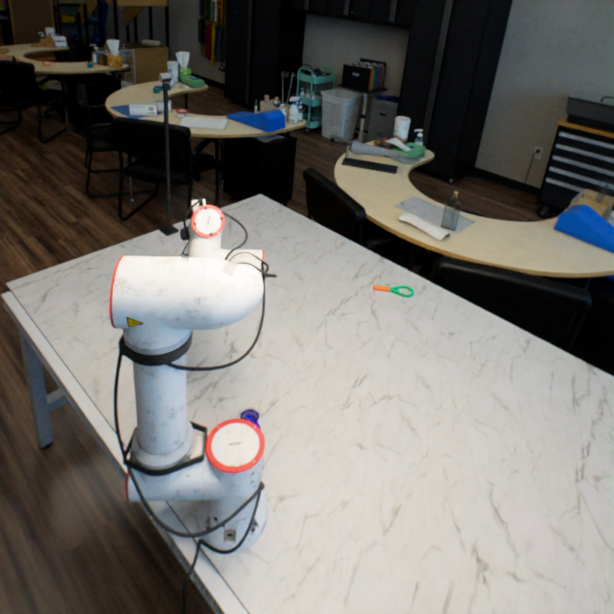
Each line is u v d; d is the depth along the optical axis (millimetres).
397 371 1453
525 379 1463
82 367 1375
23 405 2145
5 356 2393
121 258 791
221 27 7420
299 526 1027
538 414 1346
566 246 2347
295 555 975
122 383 1335
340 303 1732
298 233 2170
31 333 1486
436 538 1026
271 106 4050
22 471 1874
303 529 1022
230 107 6882
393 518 1057
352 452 1195
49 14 7526
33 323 1526
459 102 4582
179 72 4875
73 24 9615
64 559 1614
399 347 1548
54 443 1991
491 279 1896
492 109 4854
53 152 4853
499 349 1575
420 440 1241
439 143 4821
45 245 3317
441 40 4541
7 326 2583
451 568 975
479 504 1100
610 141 3753
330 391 1364
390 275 1919
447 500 1103
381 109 5266
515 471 1182
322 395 1349
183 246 1998
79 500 1791
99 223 3643
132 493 910
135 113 3738
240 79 6741
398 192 2786
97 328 1523
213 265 791
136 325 765
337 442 1218
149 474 893
